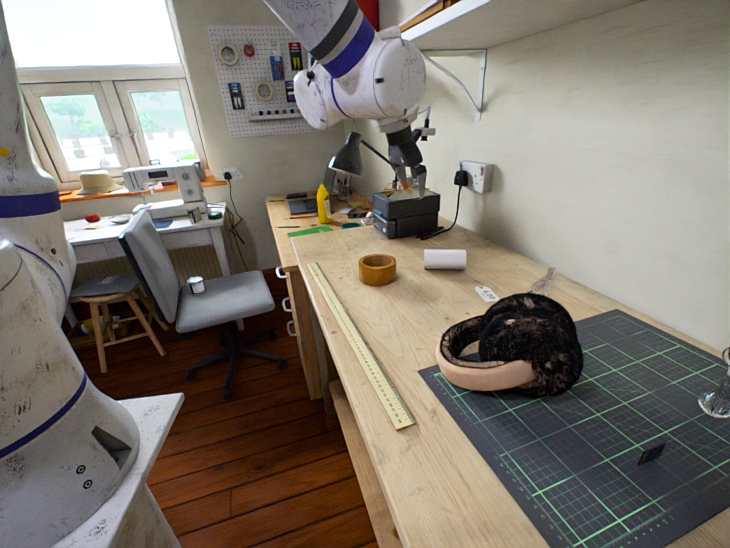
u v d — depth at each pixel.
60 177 2.331
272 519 1.151
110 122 2.289
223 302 1.616
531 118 0.842
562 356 0.419
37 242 0.425
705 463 0.378
